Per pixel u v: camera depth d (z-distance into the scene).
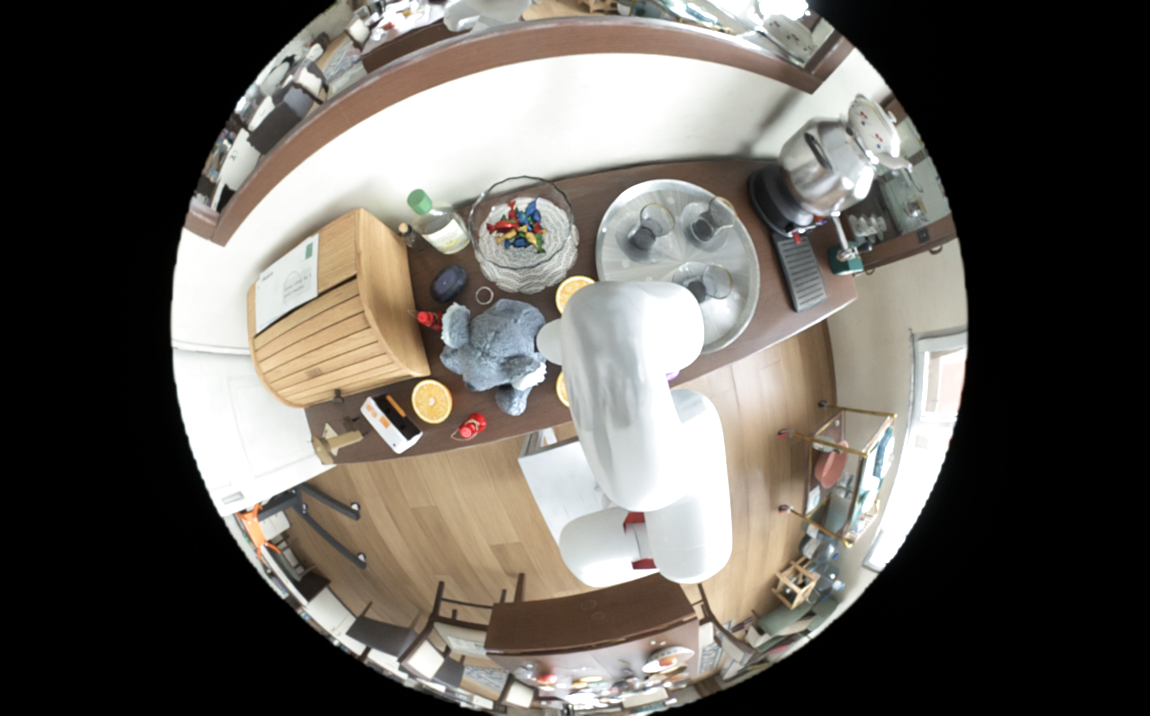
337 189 0.341
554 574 1.272
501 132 0.393
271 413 0.796
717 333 0.545
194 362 0.269
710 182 0.581
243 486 0.377
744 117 0.430
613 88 0.342
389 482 1.281
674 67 0.296
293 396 0.406
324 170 0.282
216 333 0.391
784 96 0.331
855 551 0.715
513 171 0.517
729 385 1.411
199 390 0.278
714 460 0.190
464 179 0.488
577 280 0.505
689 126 0.468
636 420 0.165
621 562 0.249
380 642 0.550
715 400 1.401
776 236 0.563
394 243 0.476
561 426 1.359
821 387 1.440
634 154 0.556
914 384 0.631
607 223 0.547
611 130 0.457
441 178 0.457
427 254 0.538
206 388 0.339
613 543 0.252
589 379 0.186
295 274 0.336
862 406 1.106
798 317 0.564
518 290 0.539
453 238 0.482
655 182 0.548
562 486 0.635
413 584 1.198
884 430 0.686
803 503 1.121
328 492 1.232
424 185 0.455
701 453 0.178
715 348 0.523
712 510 0.182
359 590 1.123
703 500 0.183
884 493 0.682
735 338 0.551
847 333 1.235
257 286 0.330
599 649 0.539
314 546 1.138
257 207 0.229
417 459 1.306
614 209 0.546
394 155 0.343
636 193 0.556
